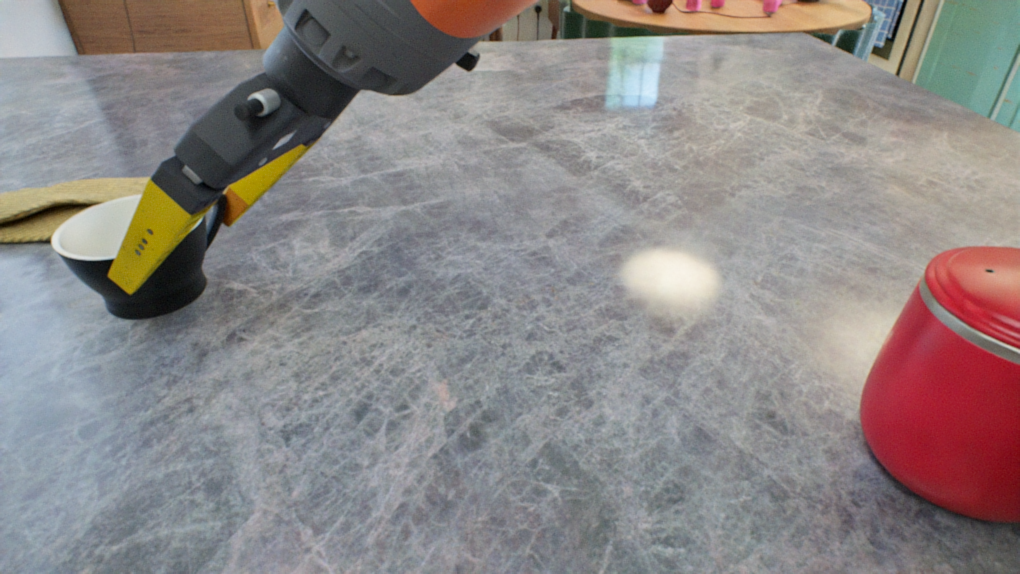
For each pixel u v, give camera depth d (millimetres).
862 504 296
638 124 716
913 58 3052
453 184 587
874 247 490
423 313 422
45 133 702
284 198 565
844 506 295
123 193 562
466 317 418
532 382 366
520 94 808
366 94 811
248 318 418
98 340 400
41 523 290
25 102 791
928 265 282
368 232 513
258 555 276
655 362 380
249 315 421
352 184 589
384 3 273
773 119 727
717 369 375
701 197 563
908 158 632
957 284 263
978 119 724
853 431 334
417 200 560
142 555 277
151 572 270
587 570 270
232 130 310
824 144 664
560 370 375
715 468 314
